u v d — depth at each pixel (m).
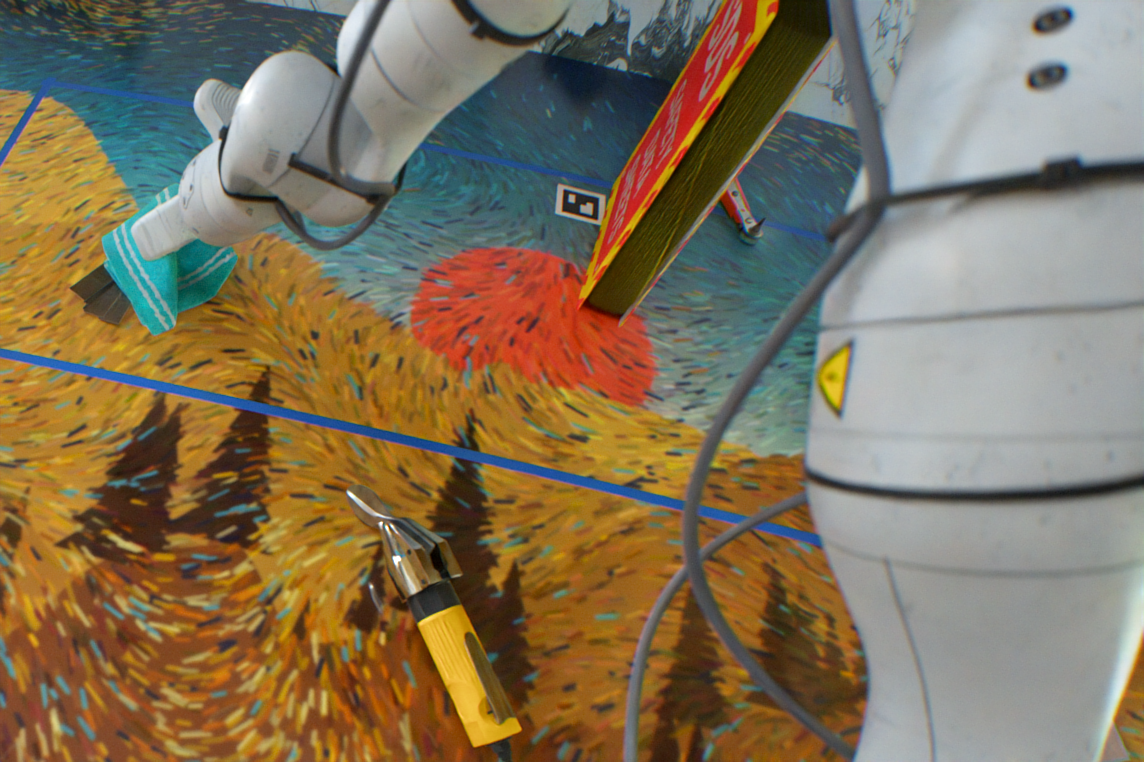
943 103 0.158
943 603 0.179
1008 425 0.150
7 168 0.866
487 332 0.742
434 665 0.592
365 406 0.704
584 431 0.687
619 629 0.601
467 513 0.651
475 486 0.663
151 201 0.771
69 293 0.774
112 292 0.766
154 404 0.709
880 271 0.169
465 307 0.757
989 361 0.150
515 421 0.694
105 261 0.768
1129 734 0.543
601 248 0.748
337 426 0.694
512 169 0.853
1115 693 0.165
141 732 0.574
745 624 0.600
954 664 0.188
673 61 0.915
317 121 0.367
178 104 0.915
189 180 0.521
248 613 0.615
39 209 0.833
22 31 0.998
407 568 0.573
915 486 0.170
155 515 0.657
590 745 0.561
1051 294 0.138
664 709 0.571
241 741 0.569
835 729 0.559
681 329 0.742
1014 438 0.150
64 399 0.714
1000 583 0.164
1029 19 0.142
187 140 0.882
